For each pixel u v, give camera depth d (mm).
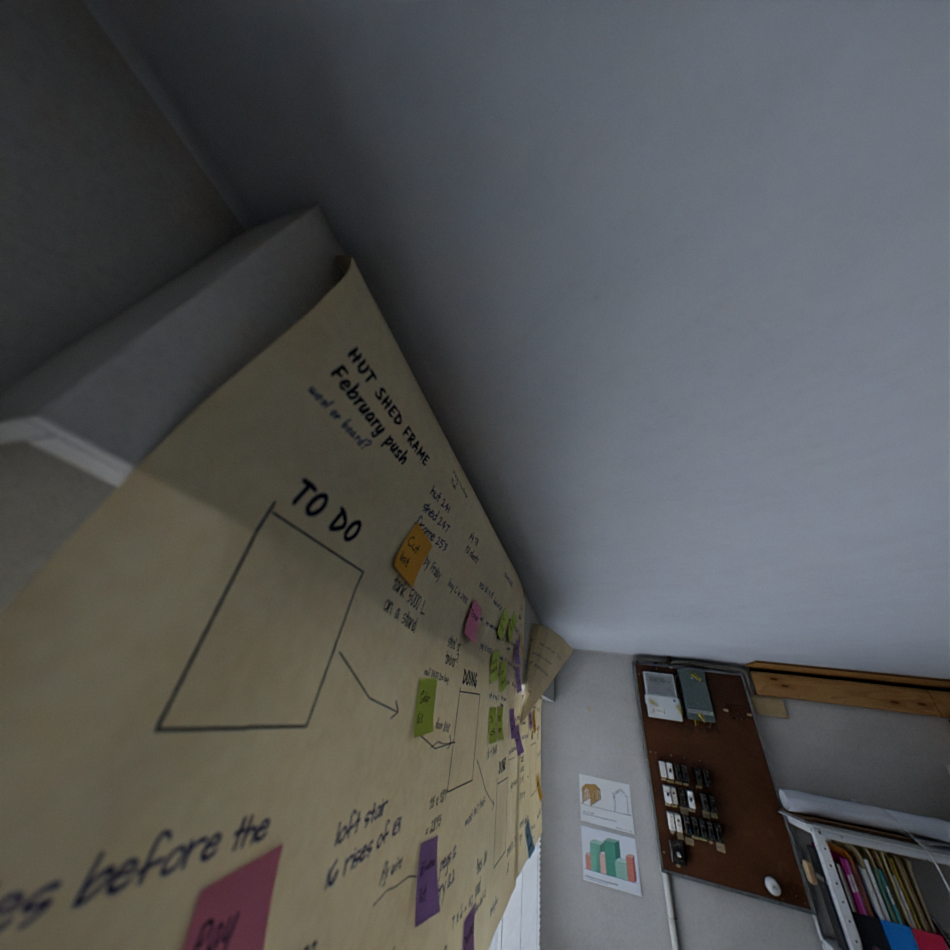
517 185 355
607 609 1590
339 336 342
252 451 282
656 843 1828
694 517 834
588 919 1760
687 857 1746
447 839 593
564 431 649
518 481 811
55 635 175
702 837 1733
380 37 287
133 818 198
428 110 319
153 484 221
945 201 321
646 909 1729
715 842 1750
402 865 461
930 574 903
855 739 1882
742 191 335
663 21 262
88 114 292
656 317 448
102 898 183
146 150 332
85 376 195
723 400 540
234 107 336
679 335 463
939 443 551
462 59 291
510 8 266
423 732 527
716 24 259
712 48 269
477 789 750
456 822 634
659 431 614
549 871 1897
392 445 438
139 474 214
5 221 244
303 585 332
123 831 193
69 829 174
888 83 271
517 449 713
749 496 735
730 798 1827
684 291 417
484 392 596
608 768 2086
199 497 247
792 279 391
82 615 185
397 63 298
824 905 1596
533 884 1545
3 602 232
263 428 289
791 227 352
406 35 284
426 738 551
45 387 206
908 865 1423
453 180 359
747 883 1647
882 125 289
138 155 325
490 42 281
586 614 1715
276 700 294
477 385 585
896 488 651
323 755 340
